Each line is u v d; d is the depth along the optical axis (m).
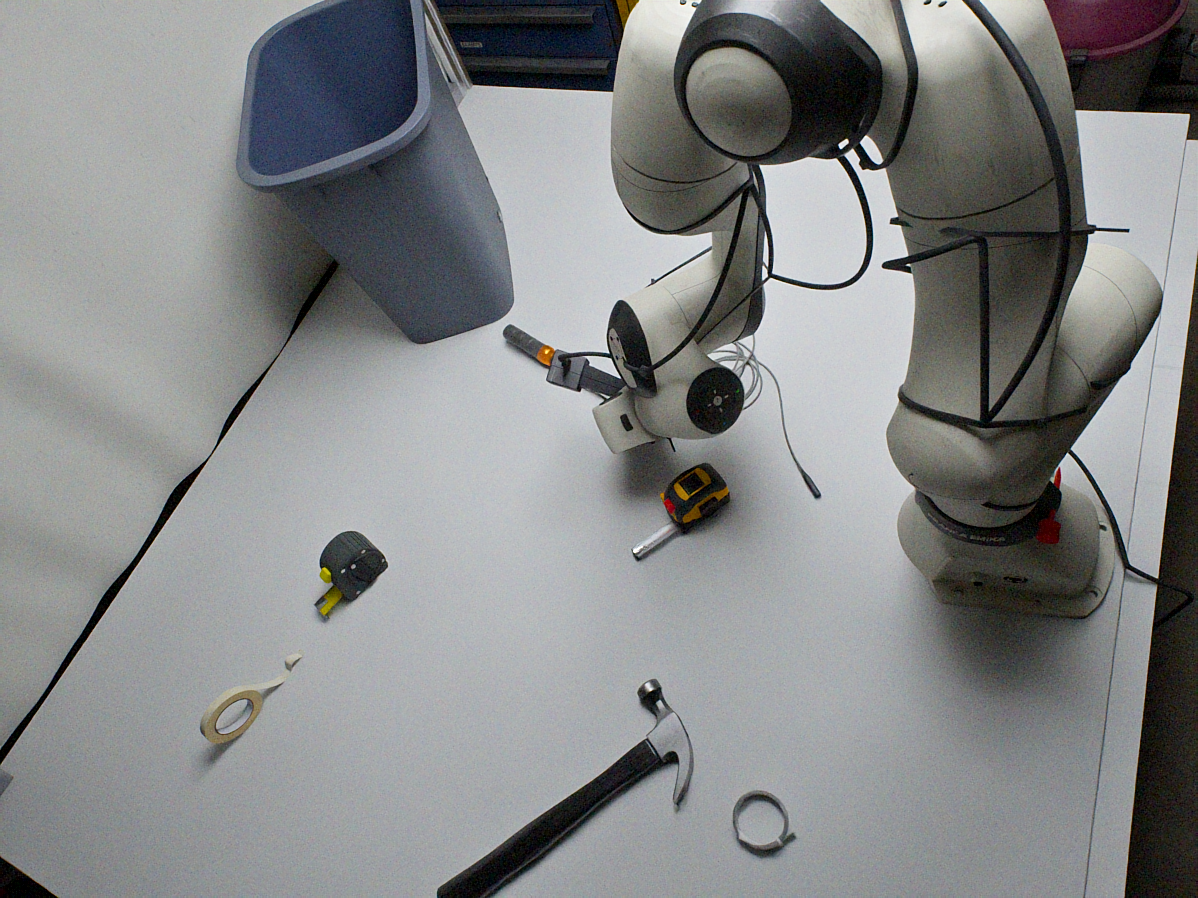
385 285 1.122
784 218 1.197
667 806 0.832
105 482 1.135
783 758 0.826
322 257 1.398
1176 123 1.098
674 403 0.787
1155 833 1.310
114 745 1.041
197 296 1.180
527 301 1.250
